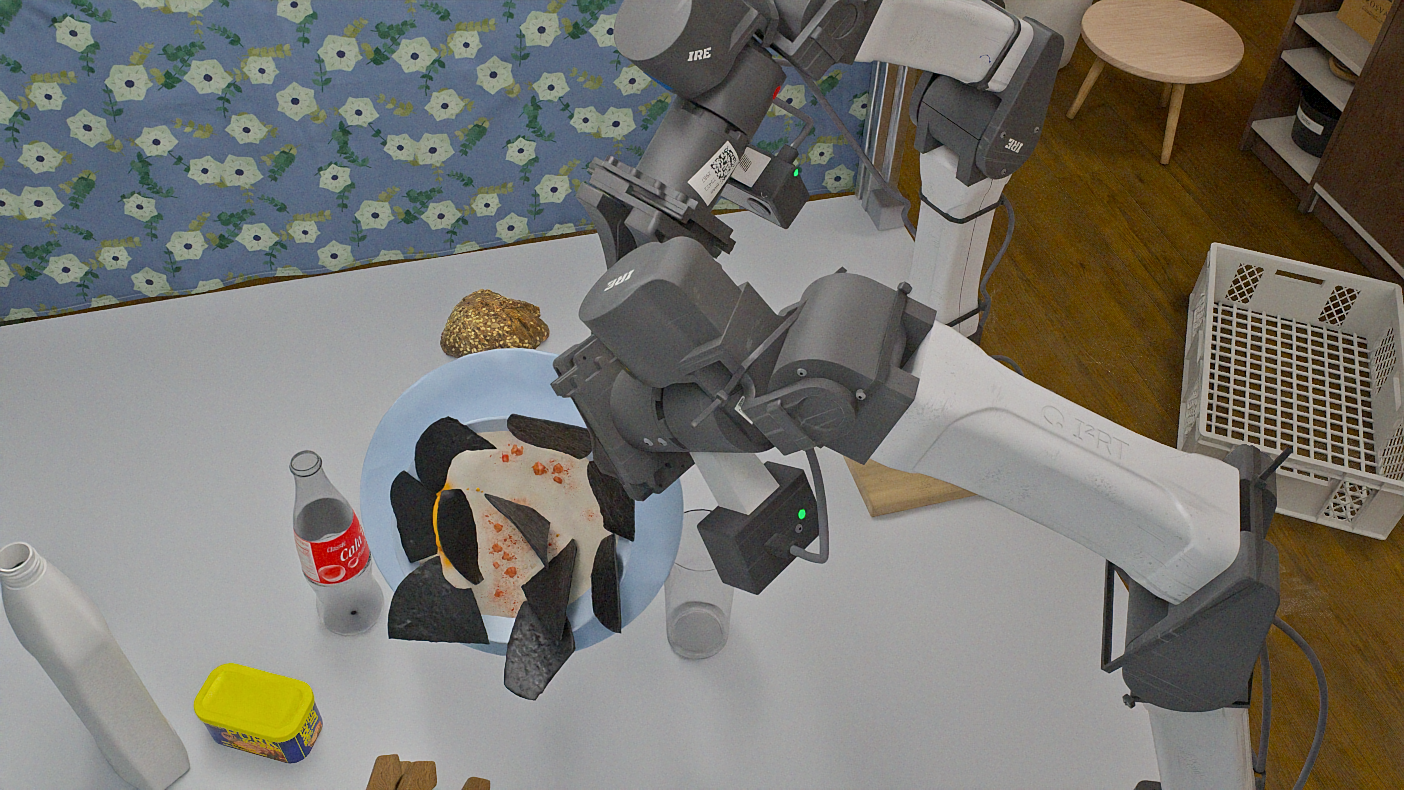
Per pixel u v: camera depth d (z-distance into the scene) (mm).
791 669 1053
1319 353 2540
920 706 1030
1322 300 2550
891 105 1400
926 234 1033
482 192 1386
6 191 1224
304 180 1311
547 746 996
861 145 1481
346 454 1213
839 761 993
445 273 1411
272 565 1116
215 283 1377
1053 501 592
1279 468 2300
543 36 1268
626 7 715
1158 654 617
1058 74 3298
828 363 559
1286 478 2179
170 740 933
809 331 577
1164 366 2500
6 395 1258
